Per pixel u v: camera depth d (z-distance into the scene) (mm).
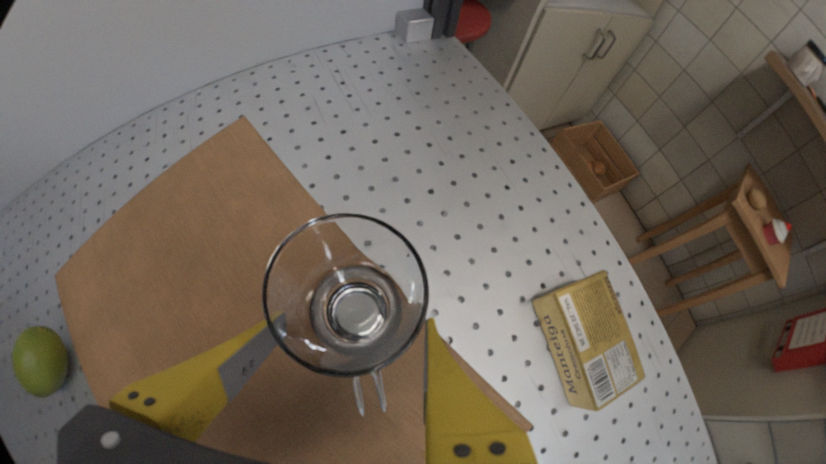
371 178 285
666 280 1094
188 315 209
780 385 388
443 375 100
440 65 365
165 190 247
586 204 308
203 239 235
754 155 626
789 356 398
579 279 252
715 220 615
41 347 130
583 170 1068
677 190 964
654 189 1066
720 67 621
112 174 248
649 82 894
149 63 239
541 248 279
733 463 434
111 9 160
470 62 377
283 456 180
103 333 184
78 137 237
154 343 193
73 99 199
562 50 739
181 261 225
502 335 243
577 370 206
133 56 218
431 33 379
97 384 165
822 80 324
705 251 916
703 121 761
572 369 212
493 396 218
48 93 168
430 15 371
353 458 187
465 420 77
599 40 751
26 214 205
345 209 269
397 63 357
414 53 370
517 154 321
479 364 231
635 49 878
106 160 253
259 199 258
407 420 204
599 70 919
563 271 273
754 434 383
